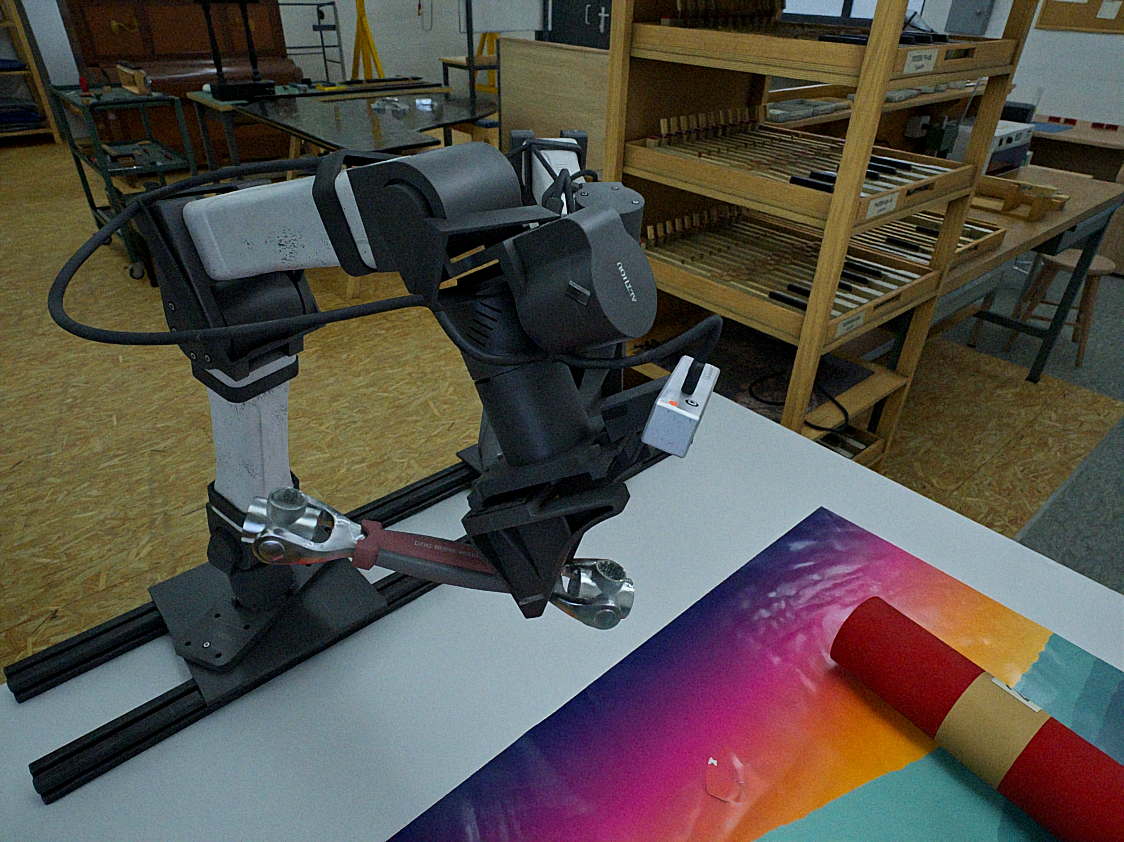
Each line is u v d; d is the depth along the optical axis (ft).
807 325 4.454
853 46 3.766
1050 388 10.162
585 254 1.118
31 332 10.711
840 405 5.424
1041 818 1.986
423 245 1.175
